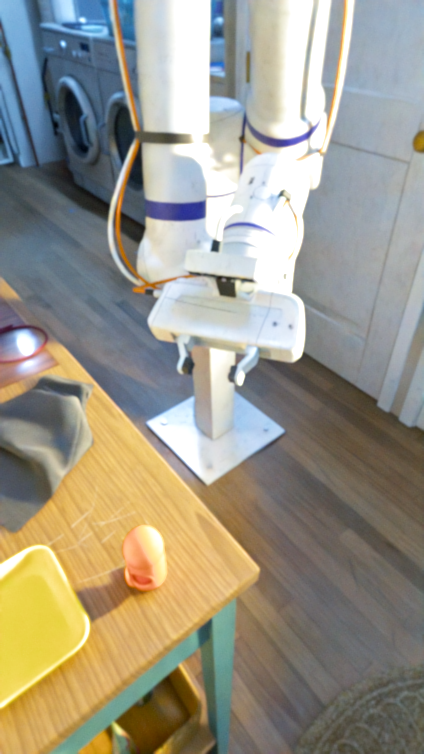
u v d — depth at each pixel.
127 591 0.512
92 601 0.505
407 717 1.079
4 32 3.502
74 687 0.447
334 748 1.036
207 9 0.630
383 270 1.610
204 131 0.688
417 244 1.440
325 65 1.448
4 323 0.900
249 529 1.437
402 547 1.391
